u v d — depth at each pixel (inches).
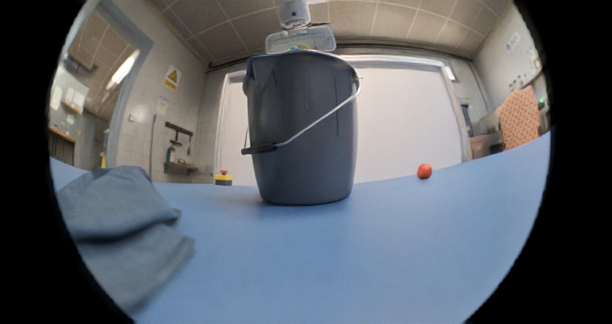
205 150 71.91
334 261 2.70
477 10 22.20
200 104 80.64
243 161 33.24
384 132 30.12
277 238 4.31
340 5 53.27
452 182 8.08
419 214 4.47
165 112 54.98
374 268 2.09
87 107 69.60
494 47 29.73
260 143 11.03
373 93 32.70
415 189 10.07
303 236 4.48
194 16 49.35
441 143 26.88
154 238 2.00
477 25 31.48
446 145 26.46
